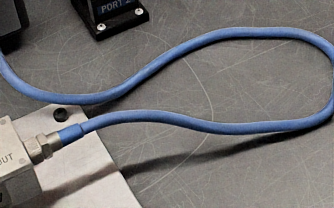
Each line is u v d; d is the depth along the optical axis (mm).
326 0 703
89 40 686
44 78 656
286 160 576
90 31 690
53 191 557
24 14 663
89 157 577
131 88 631
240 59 656
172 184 568
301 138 590
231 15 697
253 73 643
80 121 603
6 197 497
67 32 696
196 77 644
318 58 650
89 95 609
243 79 639
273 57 655
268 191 558
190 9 706
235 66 650
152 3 716
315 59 650
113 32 684
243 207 549
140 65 659
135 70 655
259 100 621
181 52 658
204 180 569
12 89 650
